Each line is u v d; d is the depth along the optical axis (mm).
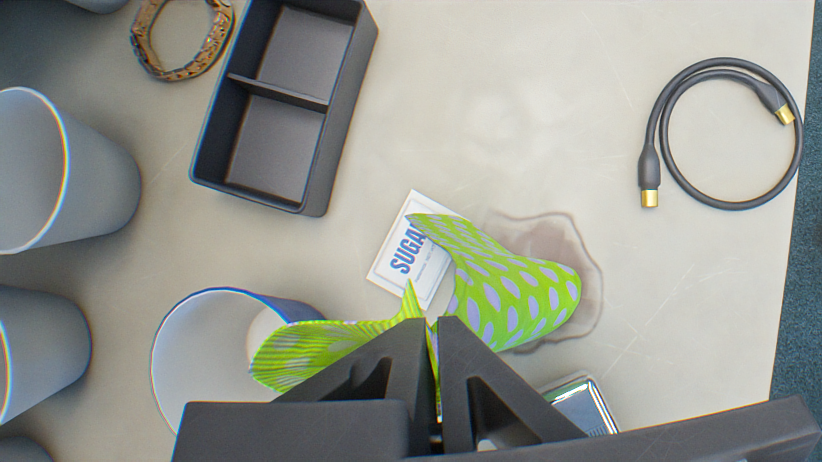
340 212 304
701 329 359
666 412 336
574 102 372
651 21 405
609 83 383
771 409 77
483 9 367
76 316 216
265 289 275
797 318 1308
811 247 1369
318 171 274
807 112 1464
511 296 174
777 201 401
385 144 324
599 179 364
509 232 336
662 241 366
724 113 405
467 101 348
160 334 182
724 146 398
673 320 354
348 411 62
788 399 79
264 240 282
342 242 300
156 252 254
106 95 262
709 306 365
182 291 255
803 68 437
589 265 347
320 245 294
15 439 172
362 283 297
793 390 1254
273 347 115
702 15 420
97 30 267
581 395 300
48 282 219
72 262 230
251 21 281
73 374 201
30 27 247
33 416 190
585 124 370
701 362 352
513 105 358
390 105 331
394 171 322
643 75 393
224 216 276
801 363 1279
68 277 226
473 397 101
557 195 352
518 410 93
